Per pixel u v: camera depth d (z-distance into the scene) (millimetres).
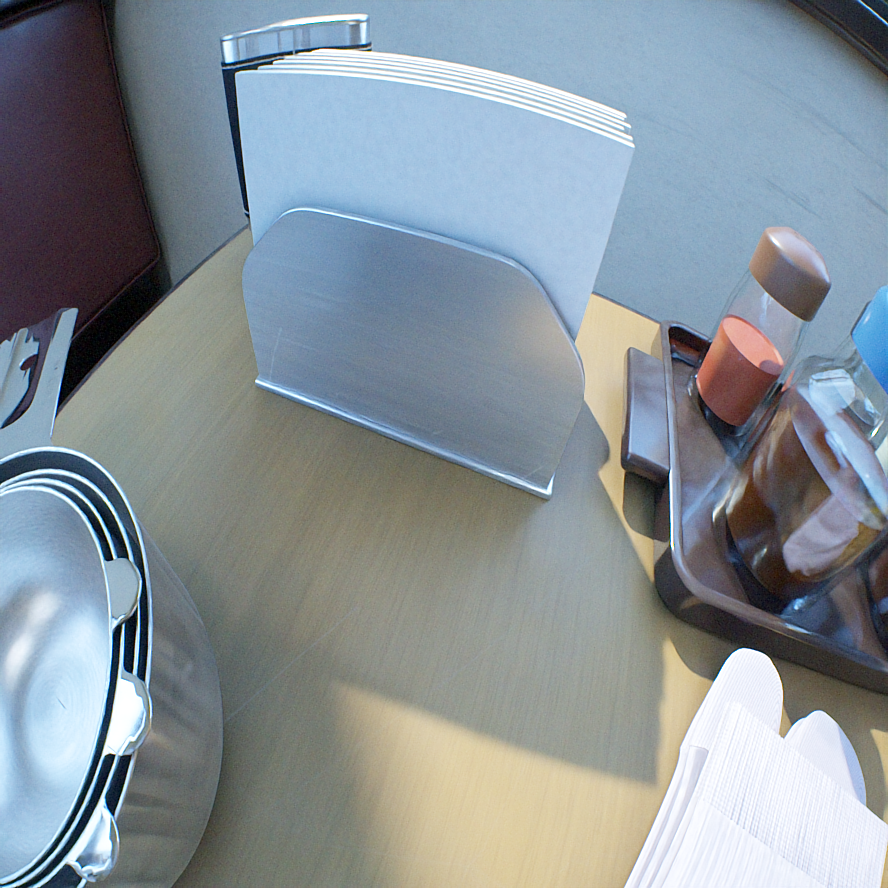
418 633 114
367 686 104
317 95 86
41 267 385
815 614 122
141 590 54
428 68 94
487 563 128
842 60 188
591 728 103
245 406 150
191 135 459
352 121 88
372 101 84
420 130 86
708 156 301
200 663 72
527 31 294
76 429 134
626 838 87
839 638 116
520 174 86
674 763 98
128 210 499
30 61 264
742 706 92
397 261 106
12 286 351
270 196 107
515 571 128
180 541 118
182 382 154
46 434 68
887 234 246
